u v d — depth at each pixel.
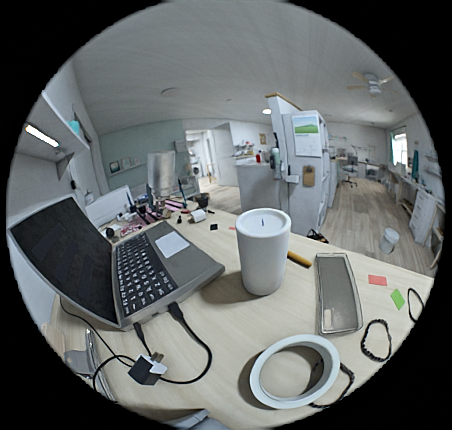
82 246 0.168
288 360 0.077
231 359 0.095
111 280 0.196
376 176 2.993
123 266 0.248
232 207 2.825
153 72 0.857
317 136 0.944
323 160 1.275
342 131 3.706
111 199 0.609
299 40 0.372
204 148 6.664
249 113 3.779
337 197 2.428
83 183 0.831
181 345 0.114
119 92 0.924
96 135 1.657
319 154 1.012
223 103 2.645
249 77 1.432
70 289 0.072
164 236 0.358
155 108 1.992
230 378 0.069
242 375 0.071
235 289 0.200
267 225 0.160
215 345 0.115
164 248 0.305
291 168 1.320
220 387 0.057
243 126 4.902
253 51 0.742
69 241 0.130
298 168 1.257
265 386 0.051
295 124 1.047
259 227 0.159
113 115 1.443
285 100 1.132
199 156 7.039
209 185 5.073
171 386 0.051
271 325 0.130
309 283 0.174
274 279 0.161
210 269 0.230
